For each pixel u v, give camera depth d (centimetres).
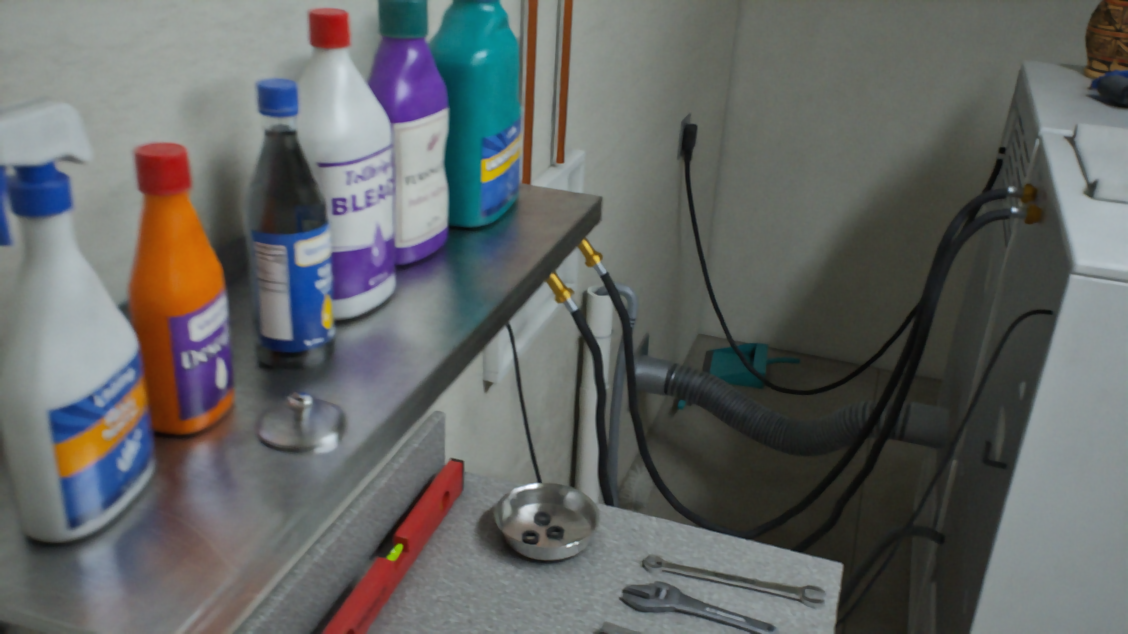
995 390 194.1
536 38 168.0
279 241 83.4
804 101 371.0
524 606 138.0
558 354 225.9
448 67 112.4
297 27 107.8
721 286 408.9
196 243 75.4
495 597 139.3
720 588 143.5
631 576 144.6
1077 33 336.8
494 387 188.8
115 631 60.8
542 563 146.0
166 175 72.2
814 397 378.7
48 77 78.3
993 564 163.0
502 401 194.8
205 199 98.4
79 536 67.3
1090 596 160.1
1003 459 170.1
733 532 226.9
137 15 85.8
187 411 77.9
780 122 376.5
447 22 114.6
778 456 342.1
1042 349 154.3
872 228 381.4
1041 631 165.0
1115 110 218.5
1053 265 159.1
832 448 282.5
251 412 82.5
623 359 237.8
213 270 77.4
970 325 259.2
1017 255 200.5
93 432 65.8
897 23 351.6
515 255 114.2
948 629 197.2
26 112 59.1
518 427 207.6
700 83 324.2
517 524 151.6
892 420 202.9
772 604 141.2
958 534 207.5
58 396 63.1
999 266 224.8
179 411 77.7
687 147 311.6
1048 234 169.5
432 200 110.0
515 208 127.6
